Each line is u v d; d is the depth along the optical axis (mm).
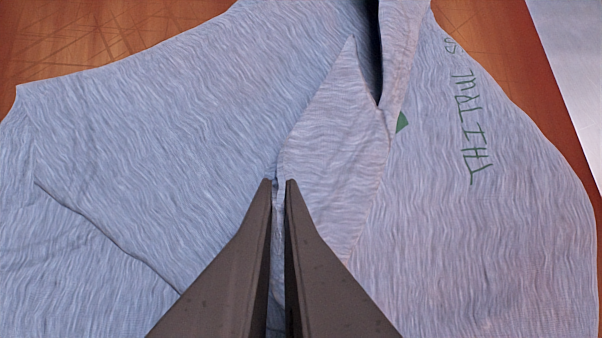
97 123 172
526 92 212
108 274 157
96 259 160
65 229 164
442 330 150
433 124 170
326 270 89
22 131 174
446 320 151
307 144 140
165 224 160
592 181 195
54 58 212
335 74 147
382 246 158
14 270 154
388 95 149
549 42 240
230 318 75
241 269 87
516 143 165
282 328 145
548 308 150
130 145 169
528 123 170
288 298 107
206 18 224
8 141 172
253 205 110
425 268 156
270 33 179
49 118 173
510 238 157
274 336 147
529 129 168
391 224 158
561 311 150
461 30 226
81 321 147
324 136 141
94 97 175
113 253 162
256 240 96
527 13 232
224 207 157
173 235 158
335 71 147
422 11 176
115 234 161
